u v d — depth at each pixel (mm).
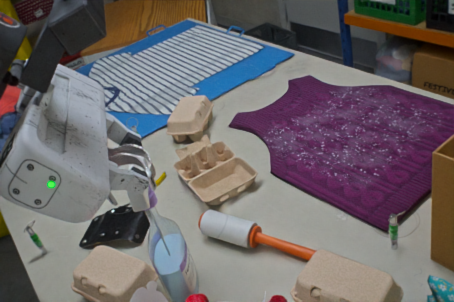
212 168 1038
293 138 1092
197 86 1441
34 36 3977
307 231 867
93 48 2219
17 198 333
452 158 616
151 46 1818
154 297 623
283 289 775
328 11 3121
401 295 672
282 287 778
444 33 1941
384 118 1075
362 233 833
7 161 331
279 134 1119
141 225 963
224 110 1303
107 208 1061
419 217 833
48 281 914
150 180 438
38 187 330
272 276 801
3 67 347
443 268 738
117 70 1684
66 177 330
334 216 882
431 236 726
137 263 801
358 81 1266
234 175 1049
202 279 831
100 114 443
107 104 1472
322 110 1162
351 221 862
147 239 947
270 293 774
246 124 1185
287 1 3421
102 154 385
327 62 1397
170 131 1190
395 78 2377
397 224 757
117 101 1475
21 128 336
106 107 1460
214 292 802
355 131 1060
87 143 384
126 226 955
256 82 1396
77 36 316
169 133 1191
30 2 3258
